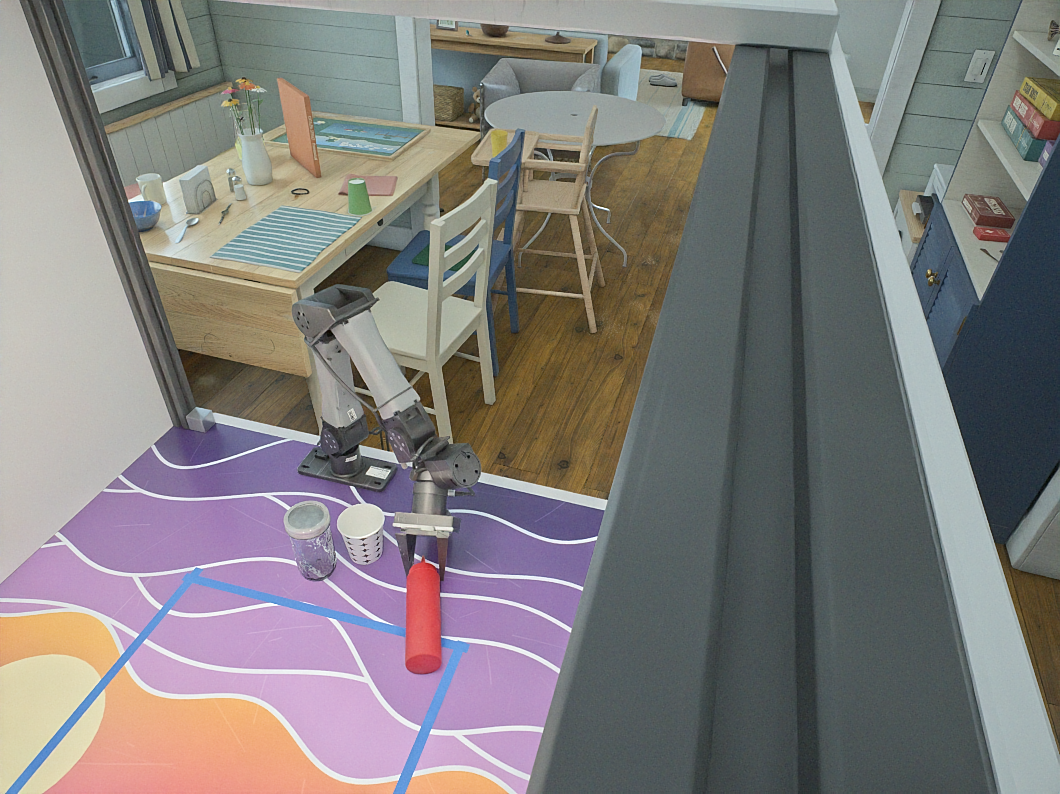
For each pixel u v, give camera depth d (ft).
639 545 0.269
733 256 0.470
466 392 9.910
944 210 8.292
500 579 4.013
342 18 11.237
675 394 0.347
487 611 3.840
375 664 3.571
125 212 4.075
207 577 3.968
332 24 11.342
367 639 3.684
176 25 10.549
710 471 0.303
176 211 8.468
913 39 9.085
